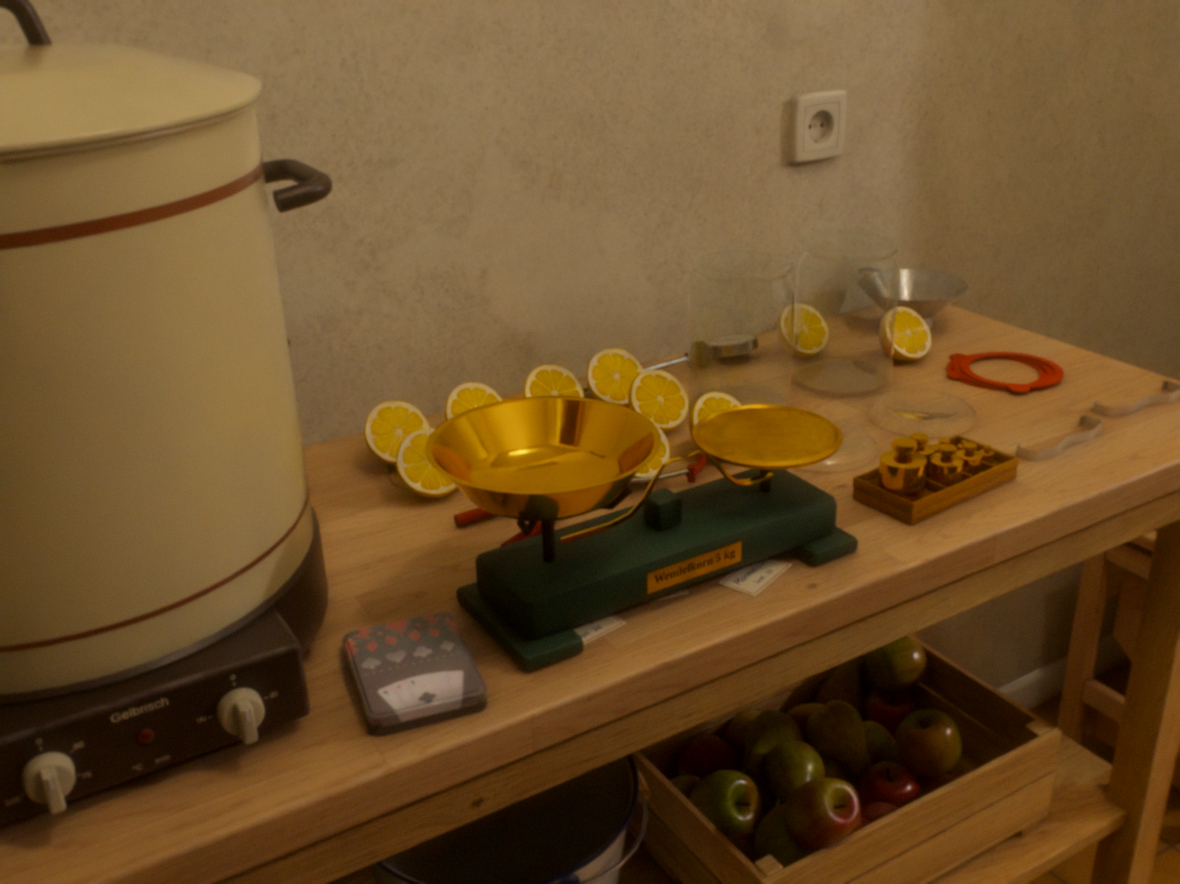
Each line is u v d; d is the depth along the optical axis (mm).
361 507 1111
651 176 1359
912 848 1310
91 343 672
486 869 1348
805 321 1424
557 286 1343
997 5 1548
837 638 1018
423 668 844
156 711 743
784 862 1259
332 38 1120
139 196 668
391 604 955
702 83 1352
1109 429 1222
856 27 1440
